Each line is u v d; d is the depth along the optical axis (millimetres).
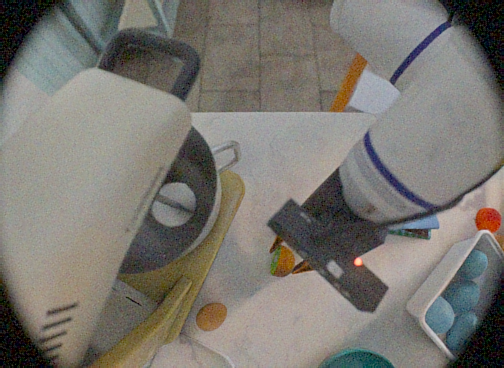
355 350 335
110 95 186
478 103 125
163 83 1588
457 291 366
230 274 428
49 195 140
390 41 239
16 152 152
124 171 160
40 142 158
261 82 1571
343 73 1579
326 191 255
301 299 415
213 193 388
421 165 166
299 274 425
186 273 397
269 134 492
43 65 1027
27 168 147
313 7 1739
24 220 130
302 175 469
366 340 394
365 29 253
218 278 426
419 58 226
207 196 400
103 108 179
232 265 431
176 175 421
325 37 1660
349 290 196
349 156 230
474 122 131
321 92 1546
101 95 186
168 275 396
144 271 254
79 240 138
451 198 178
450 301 367
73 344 163
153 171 189
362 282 199
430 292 365
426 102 154
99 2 1403
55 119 169
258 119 501
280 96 1542
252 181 468
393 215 201
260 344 398
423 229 423
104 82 194
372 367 367
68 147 158
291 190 463
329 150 481
